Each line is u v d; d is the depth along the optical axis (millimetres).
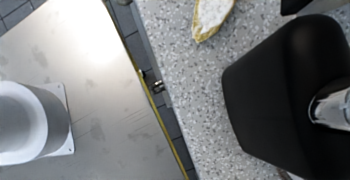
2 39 343
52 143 318
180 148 1109
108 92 338
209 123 209
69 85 345
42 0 1039
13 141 259
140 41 1016
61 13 320
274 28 182
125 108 340
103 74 332
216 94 201
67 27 324
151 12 193
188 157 1113
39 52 339
